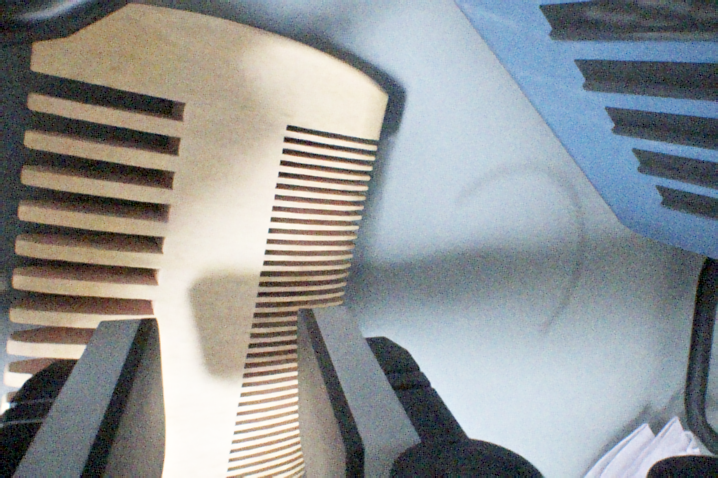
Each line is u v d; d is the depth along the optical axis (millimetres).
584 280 155
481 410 150
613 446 186
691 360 179
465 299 136
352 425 52
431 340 134
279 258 98
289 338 104
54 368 70
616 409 181
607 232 154
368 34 105
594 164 119
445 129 119
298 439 114
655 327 178
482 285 137
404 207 120
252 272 96
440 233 126
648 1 69
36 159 85
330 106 95
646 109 90
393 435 50
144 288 89
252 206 93
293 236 99
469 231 130
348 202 108
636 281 166
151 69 80
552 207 141
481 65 119
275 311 101
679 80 78
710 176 94
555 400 164
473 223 130
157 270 91
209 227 91
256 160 91
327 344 69
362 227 116
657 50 76
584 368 166
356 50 104
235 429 104
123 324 73
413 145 116
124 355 65
